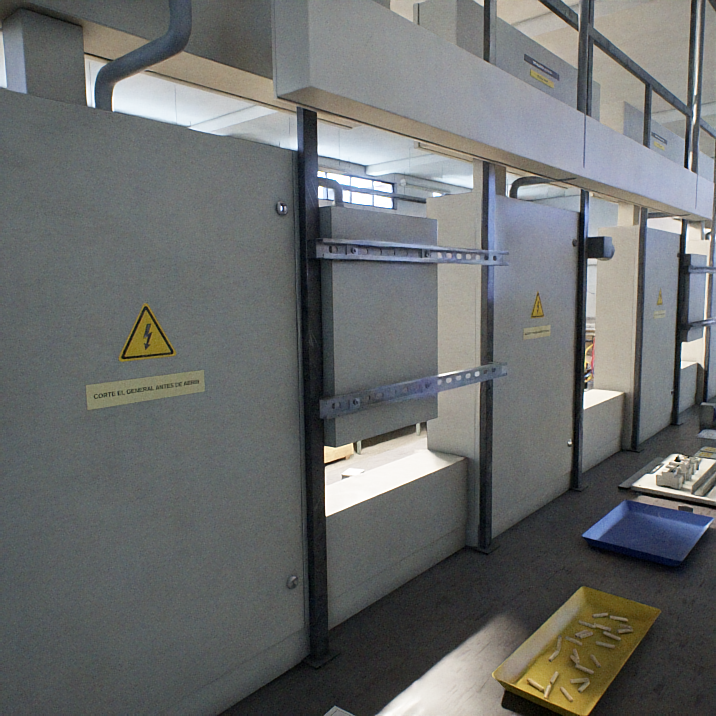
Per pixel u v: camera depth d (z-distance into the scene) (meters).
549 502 2.386
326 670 1.357
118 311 1.003
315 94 1.133
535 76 2.254
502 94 1.599
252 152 1.188
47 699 0.954
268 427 1.263
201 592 1.162
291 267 1.284
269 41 1.316
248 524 1.239
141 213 1.022
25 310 0.895
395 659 1.393
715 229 4.127
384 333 1.453
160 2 1.121
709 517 2.124
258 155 1.200
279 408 1.283
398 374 1.505
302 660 1.386
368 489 1.663
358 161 10.361
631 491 2.499
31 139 0.887
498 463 2.035
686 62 5.942
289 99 1.161
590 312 14.612
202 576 1.161
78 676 0.990
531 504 2.264
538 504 2.311
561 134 1.887
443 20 1.877
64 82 1.028
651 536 2.043
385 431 1.480
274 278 1.250
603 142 2.153
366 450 6.435
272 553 1.293
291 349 1.298
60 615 0.962
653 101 7.198
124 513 1.033
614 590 1.693
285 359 1.287
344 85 1.150
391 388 1.453
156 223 1.044
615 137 2.239
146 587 1.073
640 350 3.047
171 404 1.088
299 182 1.277
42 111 0.896
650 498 2.414
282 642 1.340
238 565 1.226
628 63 2.665
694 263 3.646
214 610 1.188
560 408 2.396
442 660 1.387
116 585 1.030
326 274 1.316
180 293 1.088
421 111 1.337
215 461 1.168
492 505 2.022
